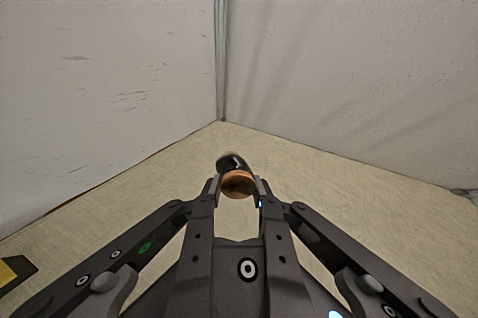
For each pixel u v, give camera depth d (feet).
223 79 1.808
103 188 1.203
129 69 0.936
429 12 0.845
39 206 0.946
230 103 2.152
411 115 1.308
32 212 0.927
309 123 1.859
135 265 0.175
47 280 0.746
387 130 1.506
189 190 1.293
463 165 1.481
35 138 0.738
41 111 0.701
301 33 1.164
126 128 1.157
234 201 1.260
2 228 0.833
